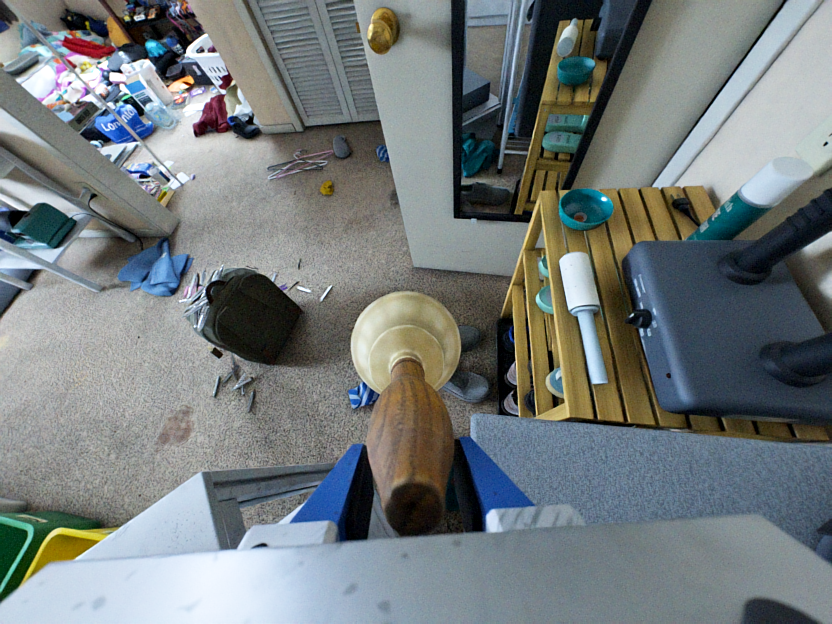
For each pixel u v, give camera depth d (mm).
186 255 1682
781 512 239
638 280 477
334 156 1955
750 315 404
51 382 1421
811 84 439
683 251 463
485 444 292
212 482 367
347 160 1914
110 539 340
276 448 1127
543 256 770
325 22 1608
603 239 581
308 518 58
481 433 297
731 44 531
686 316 415
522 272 918
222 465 1126
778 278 422
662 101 628
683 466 262
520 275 934
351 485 69
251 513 1035
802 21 447
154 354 1412
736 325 400
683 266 451
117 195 1532
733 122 566
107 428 1266
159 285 1597
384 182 1761
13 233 1529
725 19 506
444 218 1082
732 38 524
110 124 2256
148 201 1678
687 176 678
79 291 1693
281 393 1228
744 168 540
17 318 1662
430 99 724
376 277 1439
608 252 566
